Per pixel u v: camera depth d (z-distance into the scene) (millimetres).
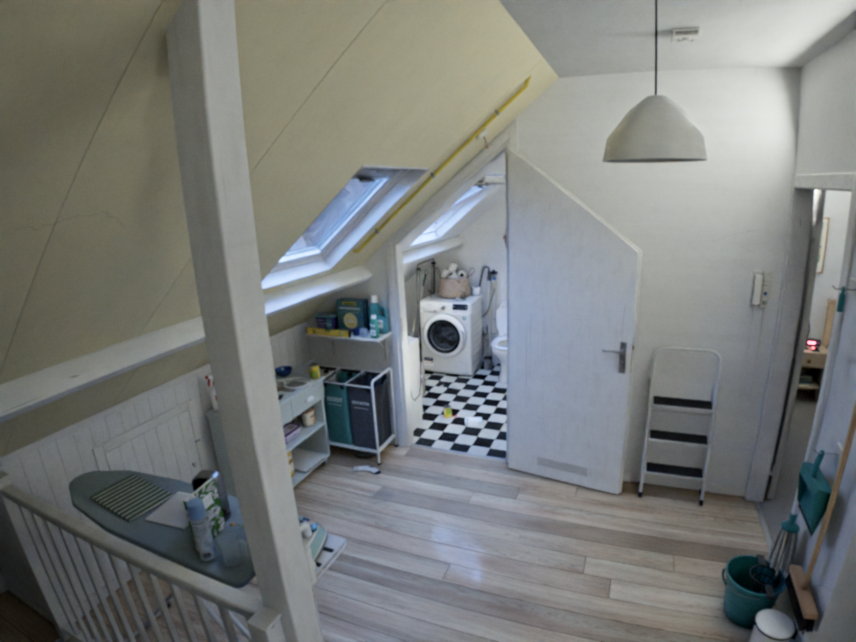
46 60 729
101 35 769
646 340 3105
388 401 3918
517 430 3535
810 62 2218
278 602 1219
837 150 1929
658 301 3011
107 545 1562
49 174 949
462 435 4200
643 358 3143
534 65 2409
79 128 910
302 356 4072
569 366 3200
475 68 1990
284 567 1182
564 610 2353
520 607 2391
